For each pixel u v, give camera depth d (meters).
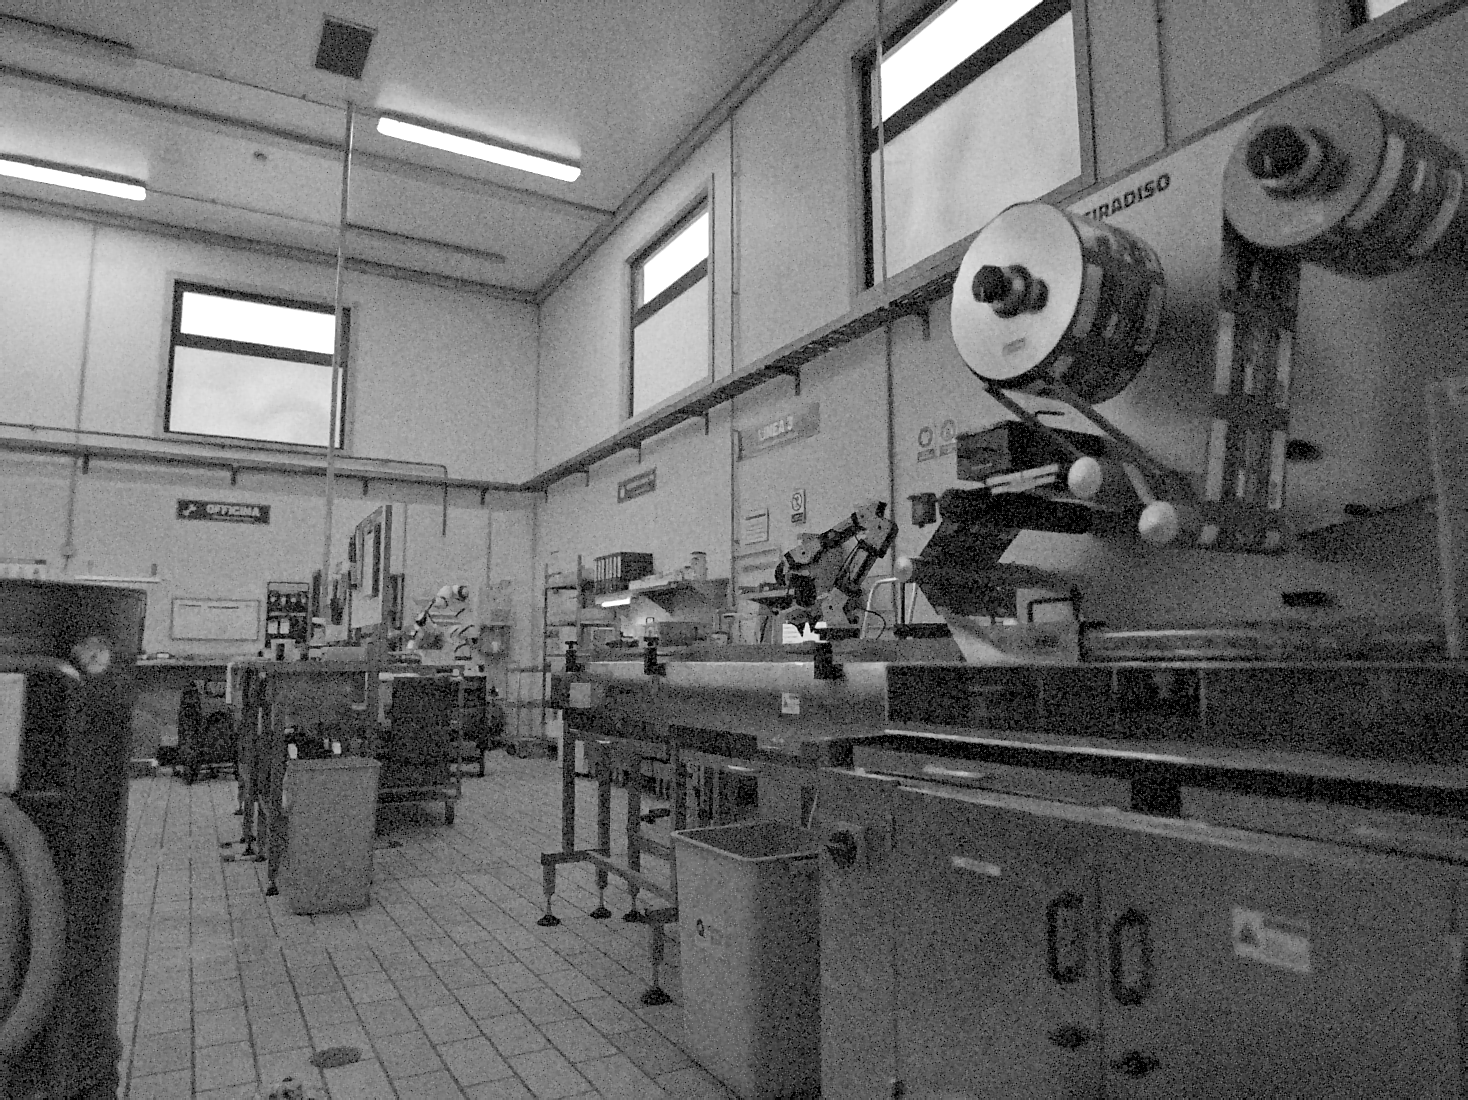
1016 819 1.253
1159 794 1.165
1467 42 1.263
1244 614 1.508
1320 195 1.138
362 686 3.999
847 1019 1.540
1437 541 1.272
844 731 1.932
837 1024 1.562
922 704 1.771
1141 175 1.718
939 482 4.783
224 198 8.319
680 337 7.655
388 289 9.834
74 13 5.866
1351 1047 0.876
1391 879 0.856
